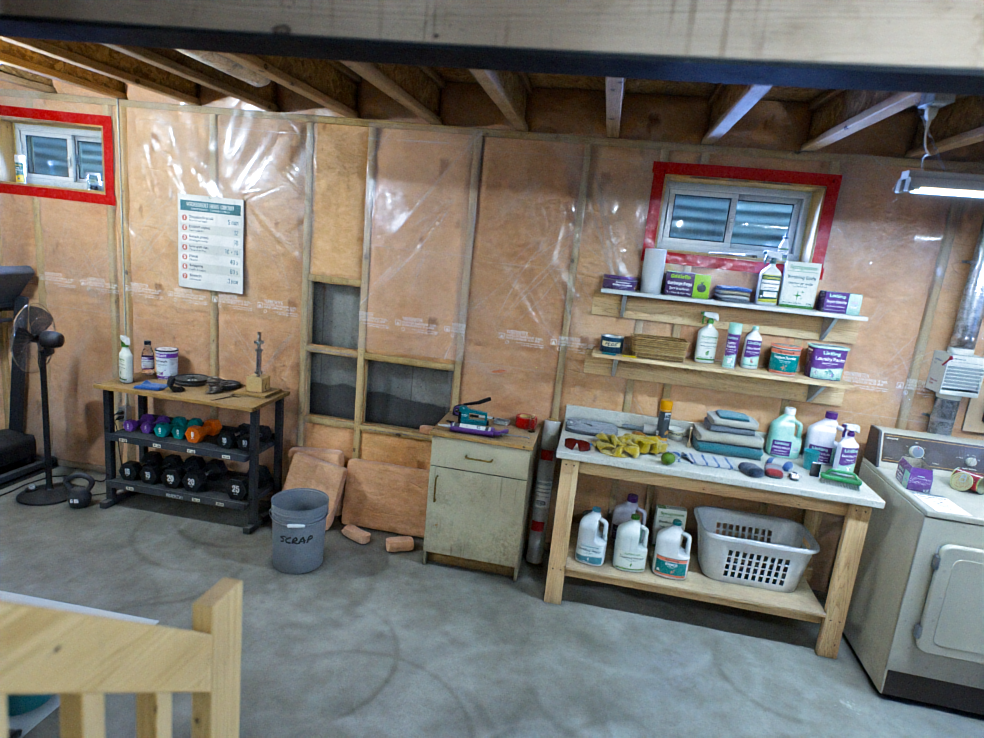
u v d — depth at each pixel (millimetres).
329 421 3975
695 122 3304
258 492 3885
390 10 1175
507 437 3403
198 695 1084
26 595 2977
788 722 2647
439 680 2673
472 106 3470
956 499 2818
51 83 3895
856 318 3118
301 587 3239
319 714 2431
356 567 3475
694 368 3263
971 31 1025
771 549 3150
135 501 3988
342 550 3638
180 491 3798
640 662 2922
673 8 1092
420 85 3153
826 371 3224
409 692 2588
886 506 3003
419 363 3793
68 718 799
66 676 755
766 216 3867
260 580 3266
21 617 681
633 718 2573
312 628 2927
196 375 3979
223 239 3837
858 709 2773
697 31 1092
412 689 2607
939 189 2093
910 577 2722
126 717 2337
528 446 3292
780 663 3026
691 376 3500
